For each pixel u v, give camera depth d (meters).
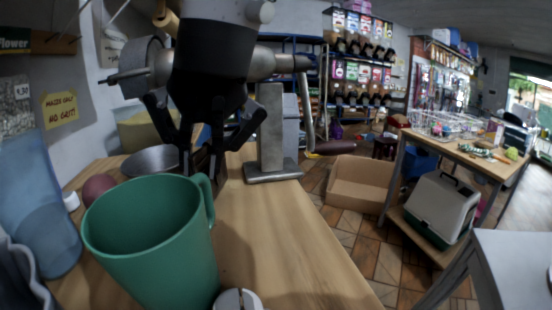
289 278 0.160
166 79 0.227
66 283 0.096
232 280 0.156
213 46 0.133
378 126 4.352
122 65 0.181
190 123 0.182
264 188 0.305
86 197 0.175
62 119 0.267
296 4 3.741
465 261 0.235
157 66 0.214
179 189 0.148
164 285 0.085
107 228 0.107
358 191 1.848
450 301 0.679
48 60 0.191
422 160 1.648
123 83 0.190
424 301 0.327
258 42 3.904
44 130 0.209
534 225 0.893
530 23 1.160
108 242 0.103
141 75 0.194
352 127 4.157
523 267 0.127
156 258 0.077
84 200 0.174
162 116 0.178
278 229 0.223
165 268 0.082
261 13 0.124
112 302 0.104
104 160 0.384
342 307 0.129
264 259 0.181
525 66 2.445
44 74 0.189
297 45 4.142
